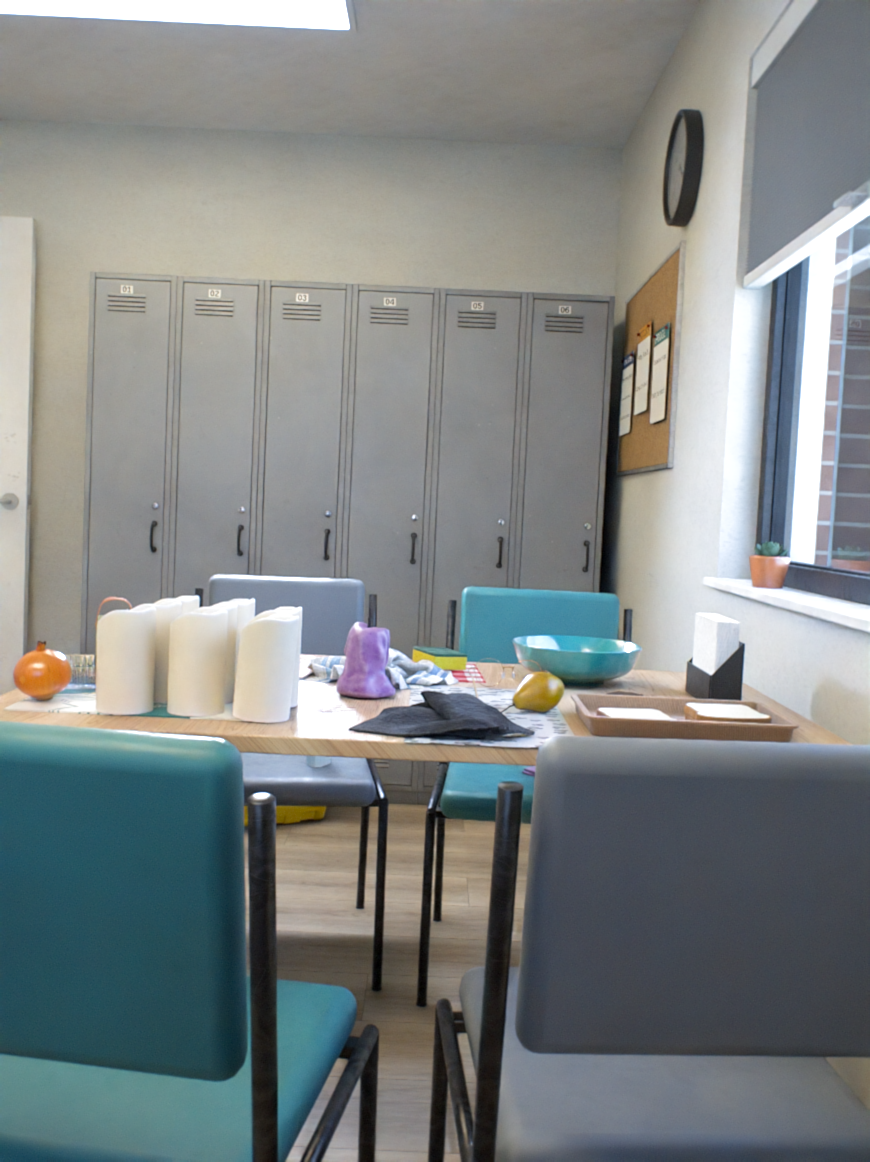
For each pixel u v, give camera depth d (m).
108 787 0.877
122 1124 1.045
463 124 4.076
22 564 4.192
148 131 4.252
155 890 0.890
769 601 2.065
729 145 2.627
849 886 0.975
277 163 4.260
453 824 3.718
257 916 0.868
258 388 3.837
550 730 1.587
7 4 3.180
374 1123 1.360
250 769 2.441
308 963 2.544
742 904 0.972
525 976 0.987
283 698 1.558
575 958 0.974
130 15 3.216
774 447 2.494
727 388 2.543
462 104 3.875
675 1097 1.140
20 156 4.258
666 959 0.980
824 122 2.023
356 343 3.841
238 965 0.908
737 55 2.591
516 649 2.042
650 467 3.343
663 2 3.039
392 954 2.617
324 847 3.405
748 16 2.509
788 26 2.223
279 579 2.791
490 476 3.857
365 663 1.773
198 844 0.875
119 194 4.267
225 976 0.901
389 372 3.834
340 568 3.877
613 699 1.738
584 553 3.874
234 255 4.282
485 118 4.003
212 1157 0.999
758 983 0.991
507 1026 1.280
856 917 0.982
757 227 2.428
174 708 1.566
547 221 4.274
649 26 3.191
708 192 2.818
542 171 4.262
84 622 3.889
